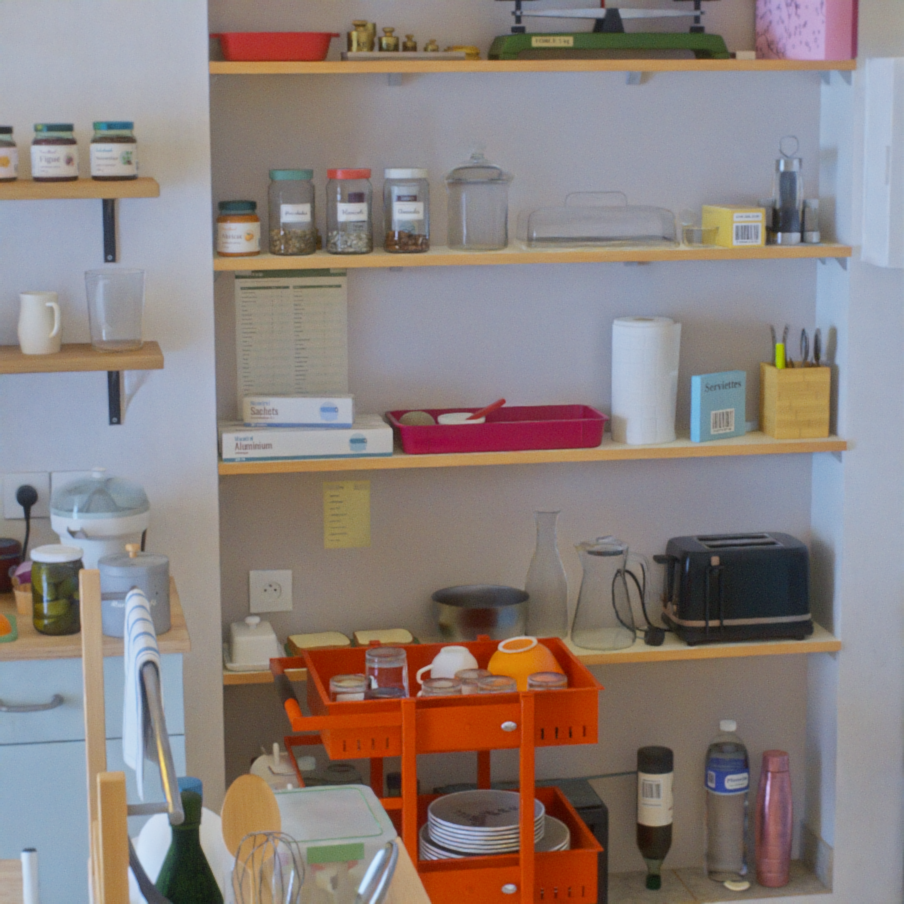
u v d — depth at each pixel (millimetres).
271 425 4086
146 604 2383
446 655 3943
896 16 4106
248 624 4156
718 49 4080
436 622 4216
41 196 3678
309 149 4130
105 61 3860
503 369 4271
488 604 4335
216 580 4055
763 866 4398
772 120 4283
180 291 3952
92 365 3741
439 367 4247
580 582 4374
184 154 3912
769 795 4368
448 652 3944
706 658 4450
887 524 4277
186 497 4018
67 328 3927
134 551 3625
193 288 3956
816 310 4364
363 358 4217
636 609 4405
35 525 3977
